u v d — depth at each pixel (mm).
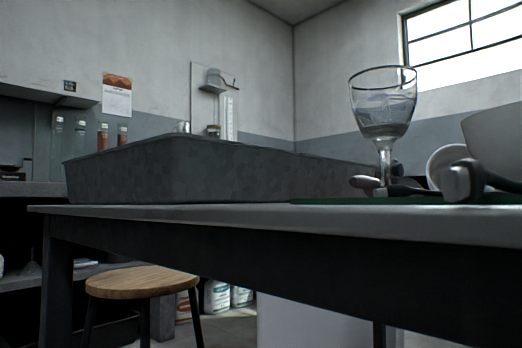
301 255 175
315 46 3710
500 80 2457
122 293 777
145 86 2580
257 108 3449
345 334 1563
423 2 2894
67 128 2172
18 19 2020
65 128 2164
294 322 1612
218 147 356
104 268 1734
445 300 125
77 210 372
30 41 2051
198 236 242
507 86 2426
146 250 297
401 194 332
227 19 3229
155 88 2639
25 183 1450
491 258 115
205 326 2140
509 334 111
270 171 421
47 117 2093
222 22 3181
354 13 3375
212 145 350
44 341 524
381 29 3158
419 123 2870
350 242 155
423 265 131
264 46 3586
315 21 3726
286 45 3857
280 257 185
